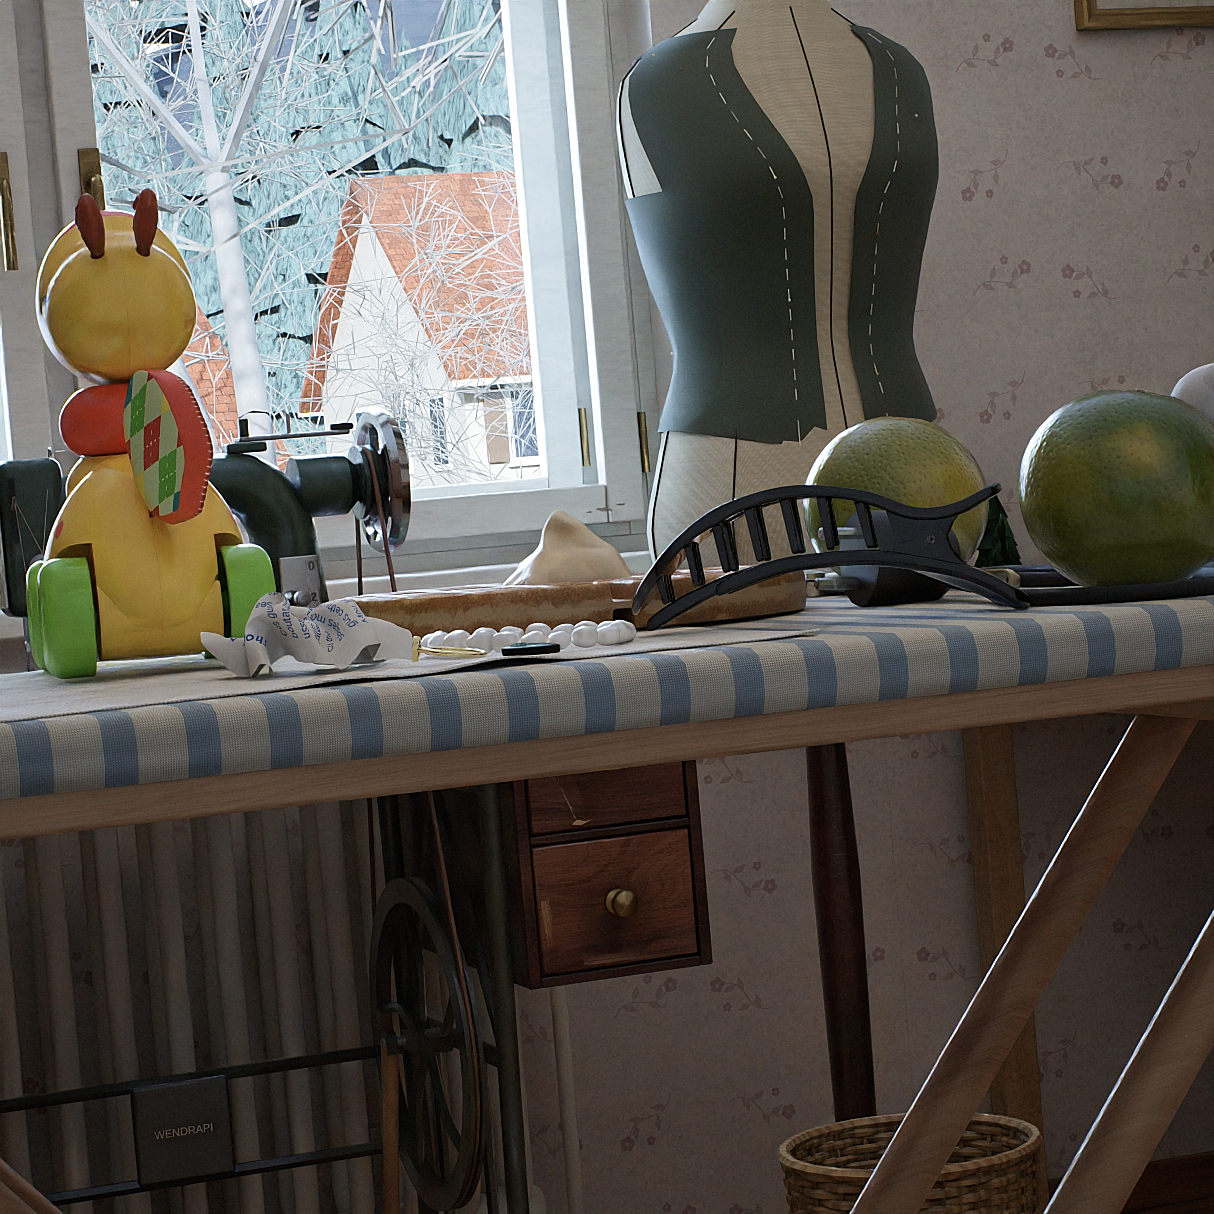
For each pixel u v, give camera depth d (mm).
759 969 3585
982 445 3681
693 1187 3558
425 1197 3063
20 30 3353
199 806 886
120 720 878
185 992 3221
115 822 878
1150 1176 3752
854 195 3150
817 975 3611
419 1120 3090
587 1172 3512
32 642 1157
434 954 3387
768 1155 3591
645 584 1038
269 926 3322
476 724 909
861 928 3279
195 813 886
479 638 1003
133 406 1064
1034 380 3705
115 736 875
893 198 3168
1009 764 3594
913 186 3183
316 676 979
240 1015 3240
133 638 1062
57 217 3369
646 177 3173
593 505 3557
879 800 3637
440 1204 3016
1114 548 1031
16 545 2862
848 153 3145
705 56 3153
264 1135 3380
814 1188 2896
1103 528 1029
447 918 2949
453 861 2996
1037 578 1184
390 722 900
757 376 3159
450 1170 3126
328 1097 3353
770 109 3137
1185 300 3777
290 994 3258
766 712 942
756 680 937
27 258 3328
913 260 3227
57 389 3370
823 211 3143
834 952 3270
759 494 1027
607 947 2900
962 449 1231
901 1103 3650
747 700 937
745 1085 3580
